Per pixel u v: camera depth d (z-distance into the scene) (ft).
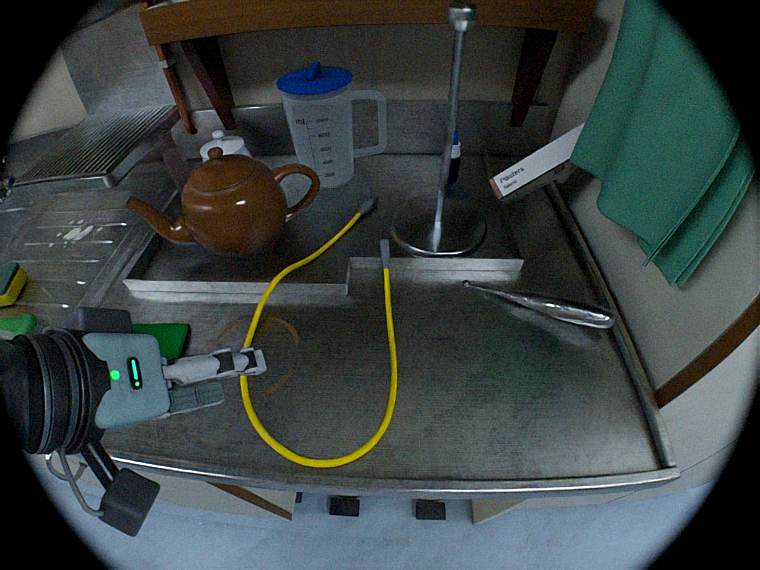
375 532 3.213
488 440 1.039
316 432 1.072
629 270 1.343
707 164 0.711
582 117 1.690
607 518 3.139
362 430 1.073
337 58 1.849
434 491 0.918
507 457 1.002
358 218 1.774
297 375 1.204
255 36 1.765
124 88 1.922
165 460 0.975
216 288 1.443
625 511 3.158
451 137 1.343
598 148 1.134
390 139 2.124
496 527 3.190
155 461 0.972
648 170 0.859
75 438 0.496
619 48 0.931
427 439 1.049
